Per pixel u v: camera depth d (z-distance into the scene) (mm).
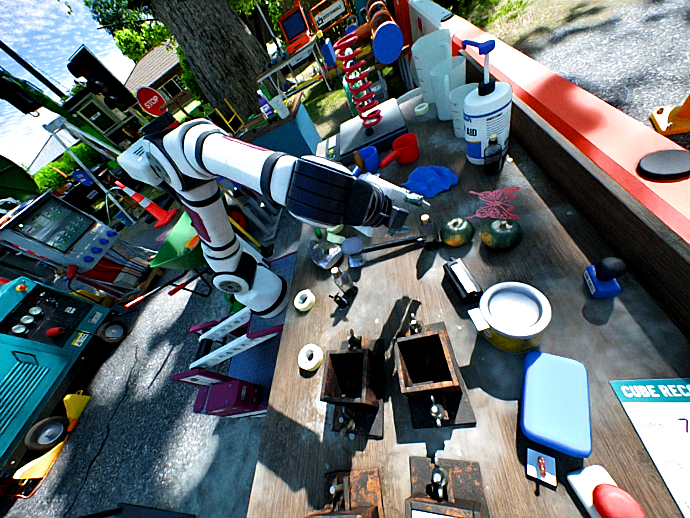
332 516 319
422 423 391
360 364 491
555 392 318
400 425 409
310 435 462
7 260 5196
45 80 10575
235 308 1898
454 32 1579
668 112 1419
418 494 334
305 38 4318
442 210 643
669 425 291
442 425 379
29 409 2044
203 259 2060
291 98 2421
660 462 279
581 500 282
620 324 363
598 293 380
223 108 6324
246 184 306
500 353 407
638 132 616
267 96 2422
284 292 848
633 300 372
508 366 392
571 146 475
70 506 1689
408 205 710
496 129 588
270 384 1279
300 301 660
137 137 6797
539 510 298
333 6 5669
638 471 283
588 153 660
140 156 606
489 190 614
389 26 1938
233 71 5714
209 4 5108
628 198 375
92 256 2728
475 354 422
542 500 301
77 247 2631
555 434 297
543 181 561
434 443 377
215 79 5721
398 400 432
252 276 761
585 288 408
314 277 707
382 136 904
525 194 562
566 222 485
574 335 379
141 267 3284
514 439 342
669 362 321
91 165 13591
